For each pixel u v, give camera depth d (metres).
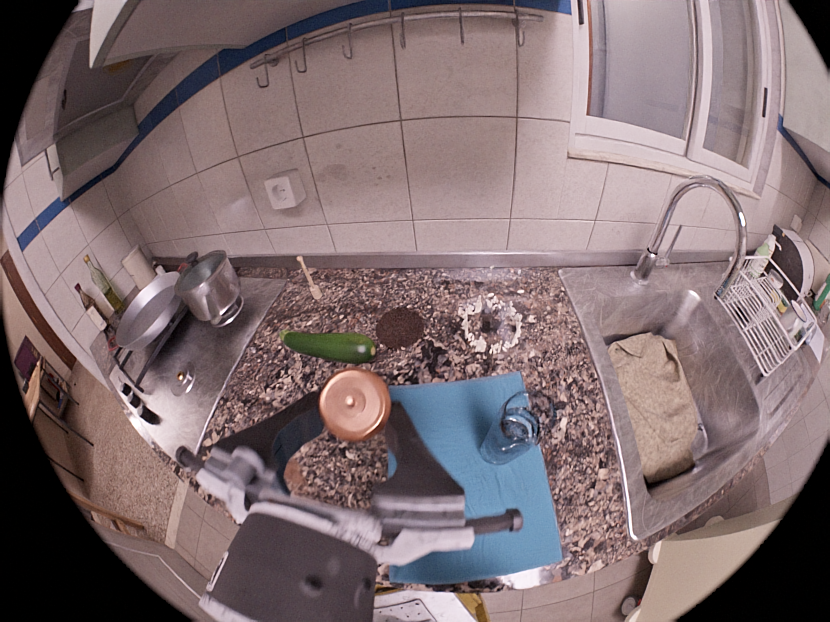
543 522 0.154
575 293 0.452
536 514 0.165
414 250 0.552
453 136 0.398
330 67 0.326
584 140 0.408
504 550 0.132
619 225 0.464
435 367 0.359
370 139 0.409
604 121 0.407
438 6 0.259
